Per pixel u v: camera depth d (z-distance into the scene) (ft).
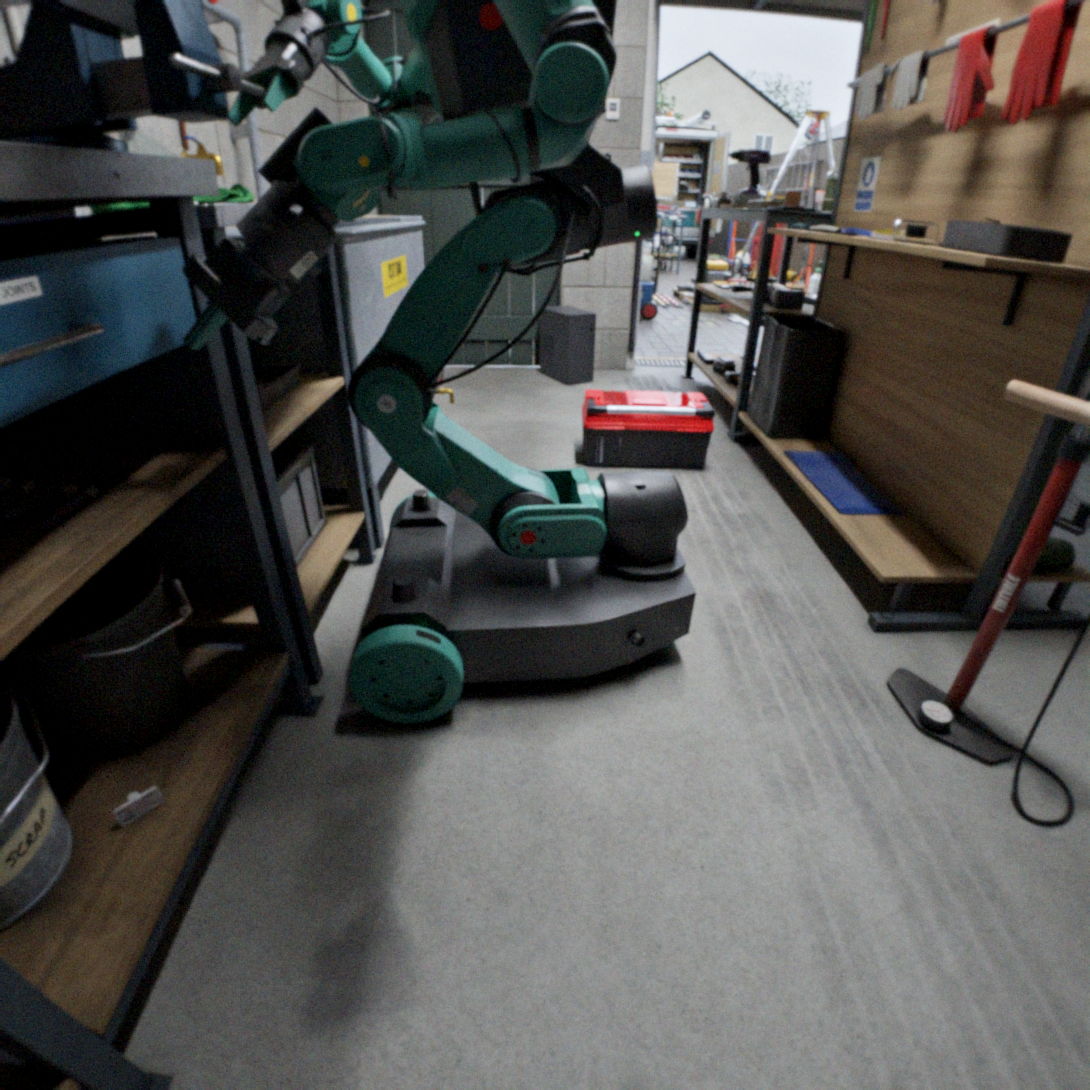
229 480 2.701
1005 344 3.778
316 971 2.248
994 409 3.917
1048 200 3.289
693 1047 2.021
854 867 2.648
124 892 2.000
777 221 6.361
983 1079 1.837
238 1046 1.975
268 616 3.120
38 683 2.192
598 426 6.521
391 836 2.821
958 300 4.255
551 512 3.530
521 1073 1.952
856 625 4.291
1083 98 2.940
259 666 3.131
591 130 1.984
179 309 2.177
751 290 8.149
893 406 5.225
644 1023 2.103
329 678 3.789
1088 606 4.454
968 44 3.490
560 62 1.741
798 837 2.805
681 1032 2.069
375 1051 2.000
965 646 4.056
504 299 10.291
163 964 2.214
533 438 7.640
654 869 2.681
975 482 4.135
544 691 3.718
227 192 2.618
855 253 5.804
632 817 2.931
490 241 2.747
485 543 4.225
